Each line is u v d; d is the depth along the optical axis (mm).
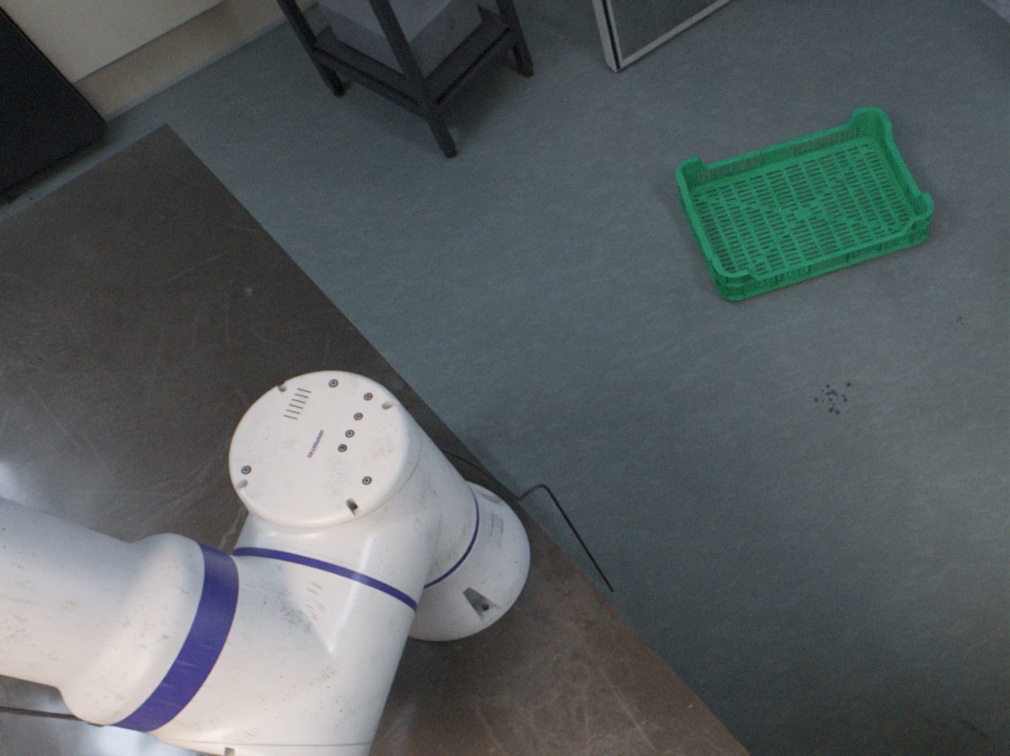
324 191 2202
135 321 1077
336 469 705
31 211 1125
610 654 954
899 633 1865
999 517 1949
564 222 2180
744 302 2114
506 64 2334
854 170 2222
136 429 1032
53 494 1006
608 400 2029
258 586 657
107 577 577
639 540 1924
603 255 2151
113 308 1082
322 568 694
